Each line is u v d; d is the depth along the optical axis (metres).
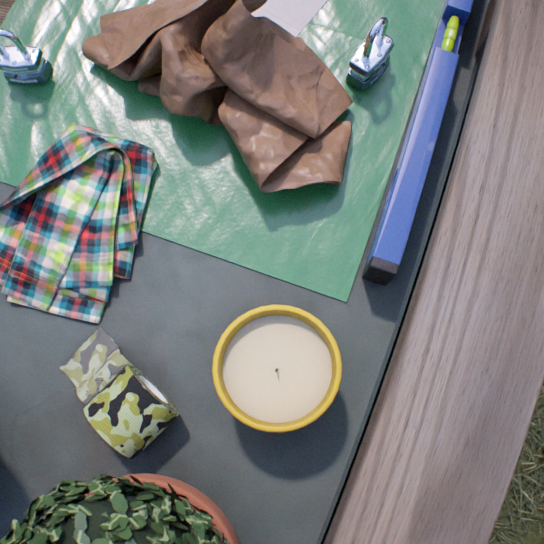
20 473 0.512
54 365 0.529
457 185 0.386
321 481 0.509
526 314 0.370
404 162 0.501
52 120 0.567
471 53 0.575
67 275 0.532
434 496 0.353
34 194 0.552
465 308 0.372
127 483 0.344
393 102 0.564
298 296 0.536
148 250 0.545
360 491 0.354
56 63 0.578
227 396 0.455
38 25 0.587
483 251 0.378
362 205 0.548
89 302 0.533
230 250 0.542
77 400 0.523
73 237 0.532
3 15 1.418
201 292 0.538
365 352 0.527
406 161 0.501
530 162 0.387
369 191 0.550
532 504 1.659
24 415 0.521
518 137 0.390
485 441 0.358
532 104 0.395
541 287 0.373
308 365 0.466
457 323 0.370
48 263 0.531
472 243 0.379
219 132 0.561
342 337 0.530
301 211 0.548
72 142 0.537
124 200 0.538
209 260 0.543
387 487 0.354
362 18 0.581
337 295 0.534
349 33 0.578
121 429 0.466
